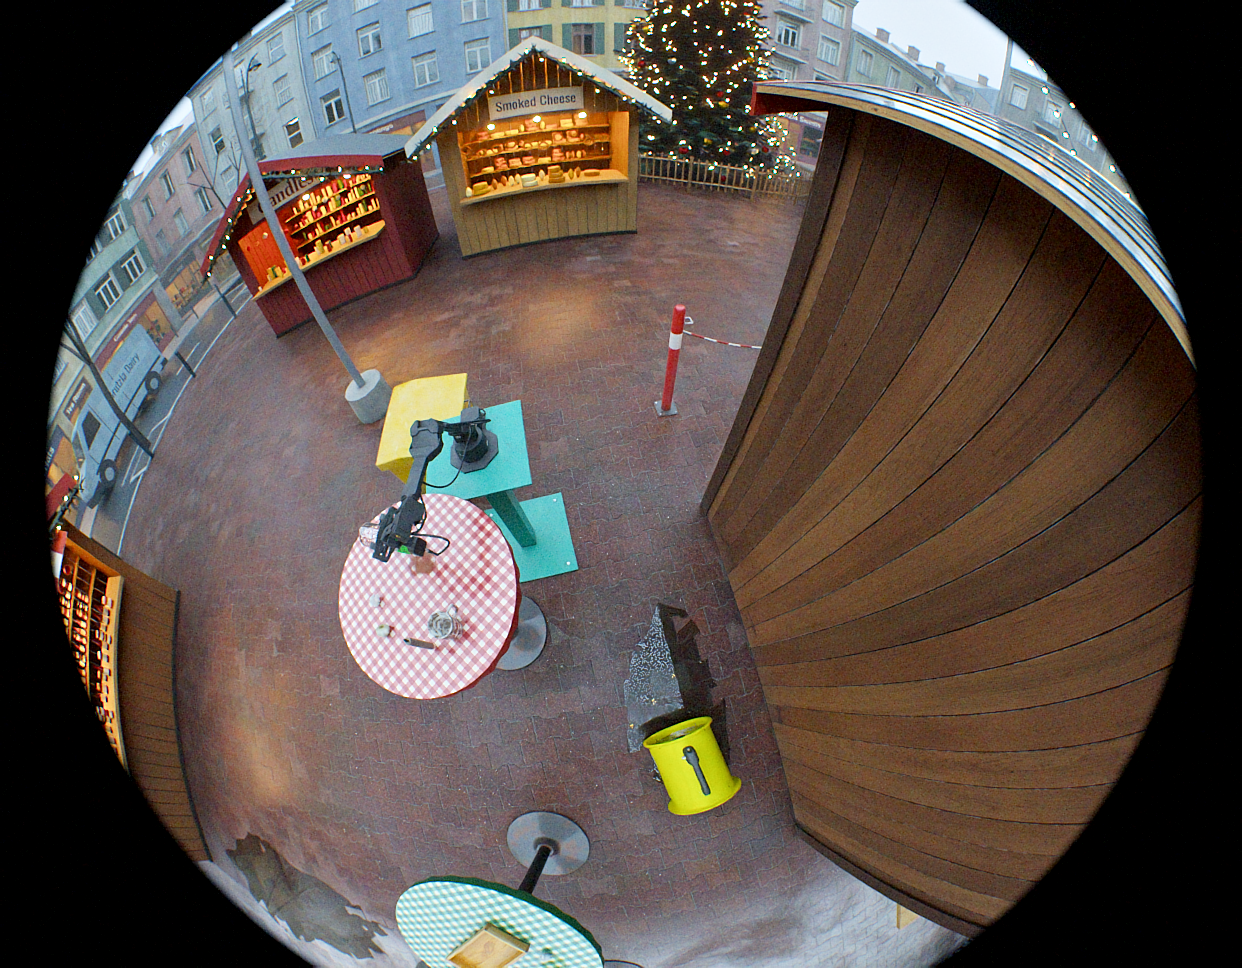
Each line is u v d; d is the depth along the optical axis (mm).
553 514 2243
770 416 1280
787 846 1109
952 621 528
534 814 1270
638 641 1854
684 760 1207
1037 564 315
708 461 2483
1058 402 253
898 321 590
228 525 2038
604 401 2764
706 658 1797
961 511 514
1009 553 386
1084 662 156
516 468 1284
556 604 1957
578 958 310
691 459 2489
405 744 1419
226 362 3713
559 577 2043
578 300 3561
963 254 357
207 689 1140
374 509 2235
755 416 1399
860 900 694
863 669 856
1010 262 264
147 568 1482
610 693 1695
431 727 1506
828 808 930
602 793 1379
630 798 1365
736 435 1586
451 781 1338
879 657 785
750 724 1579
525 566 2059
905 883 324
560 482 2380
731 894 946
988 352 383
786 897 868
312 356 3332
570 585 2019
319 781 1112
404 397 1989
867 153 445
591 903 940
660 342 3168
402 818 1129
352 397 2446
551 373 2933
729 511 1866
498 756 1462
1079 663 167
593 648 1829
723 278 3936
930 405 566
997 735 311
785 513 1294
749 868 1051
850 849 691
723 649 1822
